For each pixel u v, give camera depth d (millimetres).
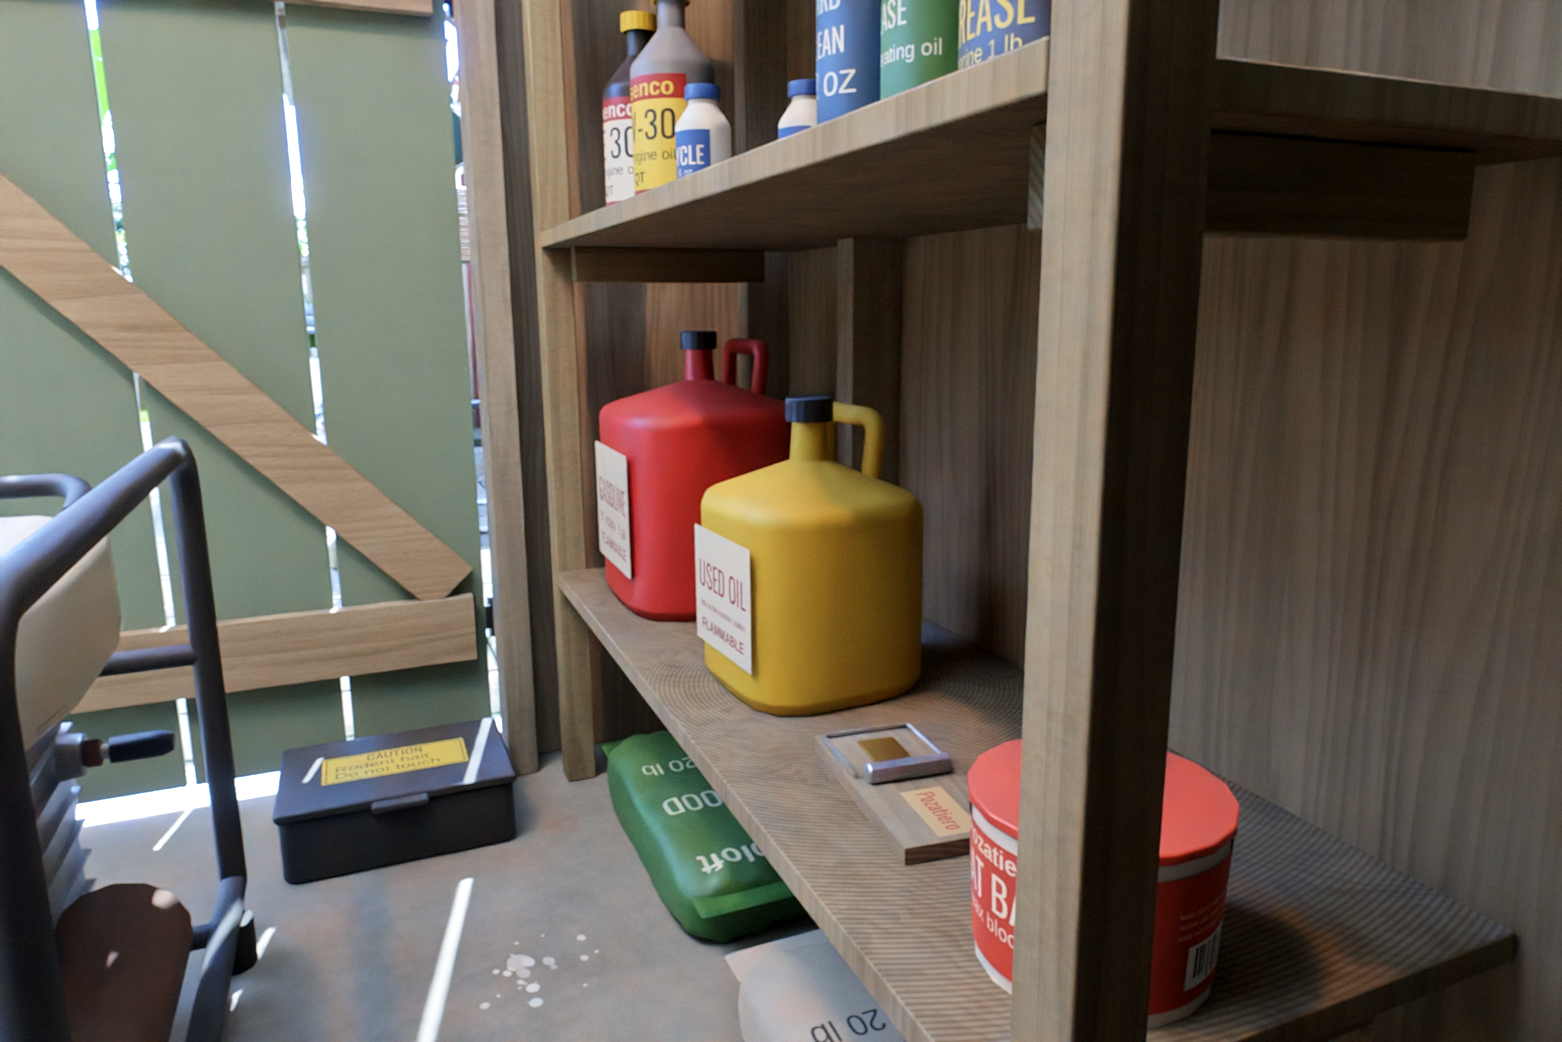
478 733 1293
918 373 1073
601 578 1258
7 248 1103
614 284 1360
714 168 636
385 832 1137
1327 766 646
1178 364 332
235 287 1210
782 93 1318
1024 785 381
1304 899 573
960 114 384
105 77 1125
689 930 1000
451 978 955
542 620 1402
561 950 996
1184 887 456
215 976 851
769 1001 811
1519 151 474
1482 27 523
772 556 799
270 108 1192
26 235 1108
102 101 8300
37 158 1114
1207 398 713
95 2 1111
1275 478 665
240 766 1305
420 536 1326
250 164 1194
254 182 1199
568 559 1293
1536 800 530
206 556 947
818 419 856
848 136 468
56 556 492
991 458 962
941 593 1067
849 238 1064
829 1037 767
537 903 1075
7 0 1081
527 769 1368
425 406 1317
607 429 1120
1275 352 657
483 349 1253
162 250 1174
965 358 989
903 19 565
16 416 1147
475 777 1172
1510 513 530
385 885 1110
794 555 799
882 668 850
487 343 1252
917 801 663
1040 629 364
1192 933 466
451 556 1346
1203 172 322
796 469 857
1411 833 596
